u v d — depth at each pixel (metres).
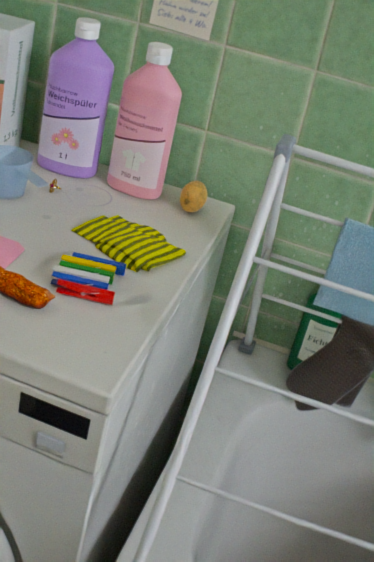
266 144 1.328
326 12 1.202
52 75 1.238
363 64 1.213
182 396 1.463
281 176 0.990
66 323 0.951
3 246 1.076
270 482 1.429
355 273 1.034
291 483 1.441
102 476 0.952
